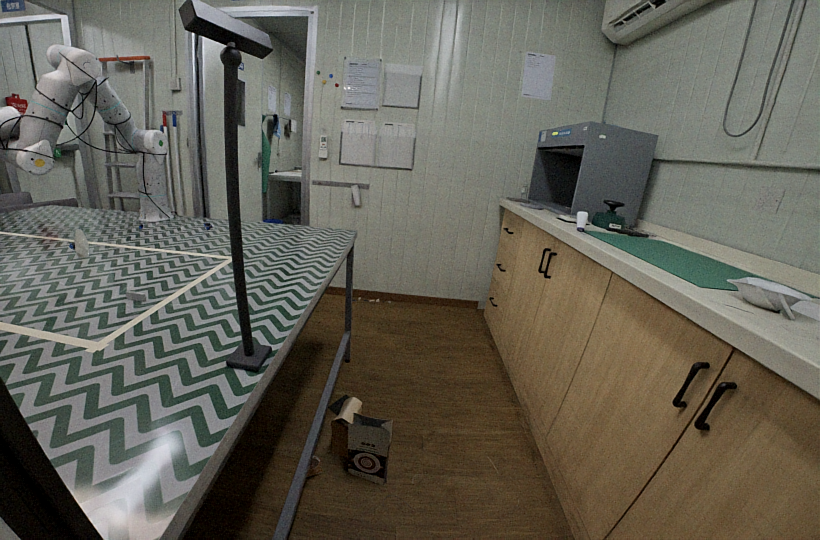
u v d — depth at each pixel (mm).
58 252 799
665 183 1311
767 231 838
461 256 2221
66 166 2743
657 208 1358
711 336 509
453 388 1474
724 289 610
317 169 2057
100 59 1741
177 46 1794
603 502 715
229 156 371
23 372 362
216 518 771
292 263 931
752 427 406
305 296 732
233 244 411
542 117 1876
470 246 2193
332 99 1900
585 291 986
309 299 720
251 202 2897
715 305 512
